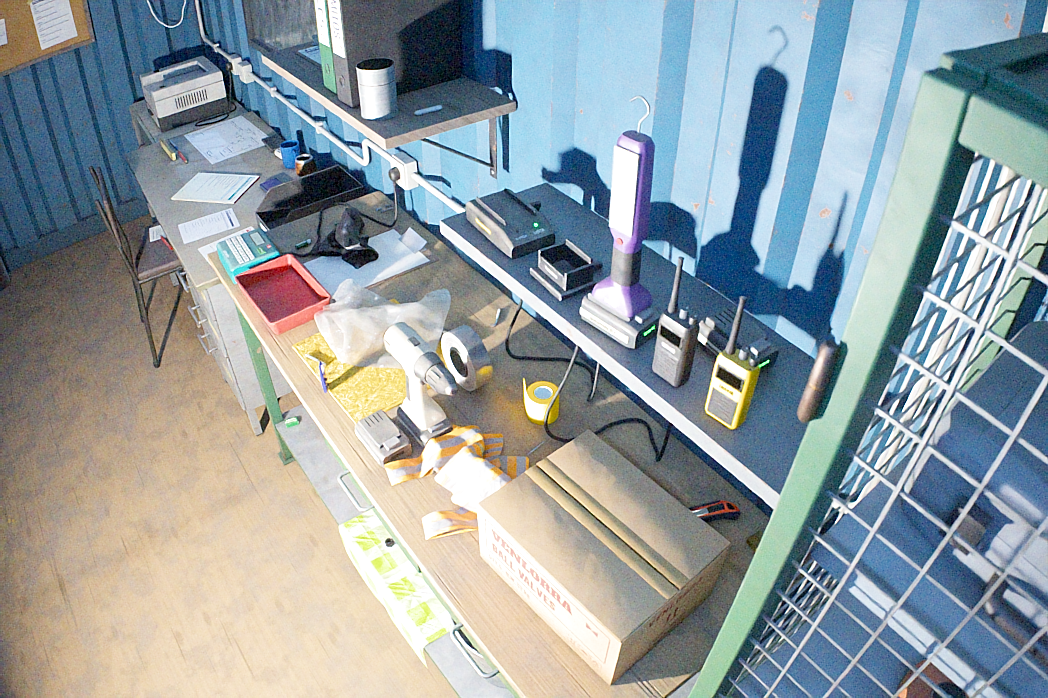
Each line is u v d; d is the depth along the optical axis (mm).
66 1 3026
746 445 993
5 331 3199
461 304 1881
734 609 679
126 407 2823
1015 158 309
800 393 1071
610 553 1133
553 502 1209
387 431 1471
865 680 857
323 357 1717
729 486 1439
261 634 2100
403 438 1472
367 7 1384
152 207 2591
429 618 1957
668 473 1466
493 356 1731
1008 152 311
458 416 1583
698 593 1177
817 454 511
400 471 1448
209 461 2622
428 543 1336
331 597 2214
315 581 2256
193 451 2656
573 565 1116
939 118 336
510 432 1549
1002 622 518
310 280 1899
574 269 1220
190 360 3048
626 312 1113
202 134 3086
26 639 1989
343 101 1519
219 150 2946
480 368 1562
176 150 2970
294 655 2054
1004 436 558
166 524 2395
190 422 2770
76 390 2892
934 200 359
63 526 2353
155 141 3132
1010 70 358
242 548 2338
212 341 2623
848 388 463
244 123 3157
